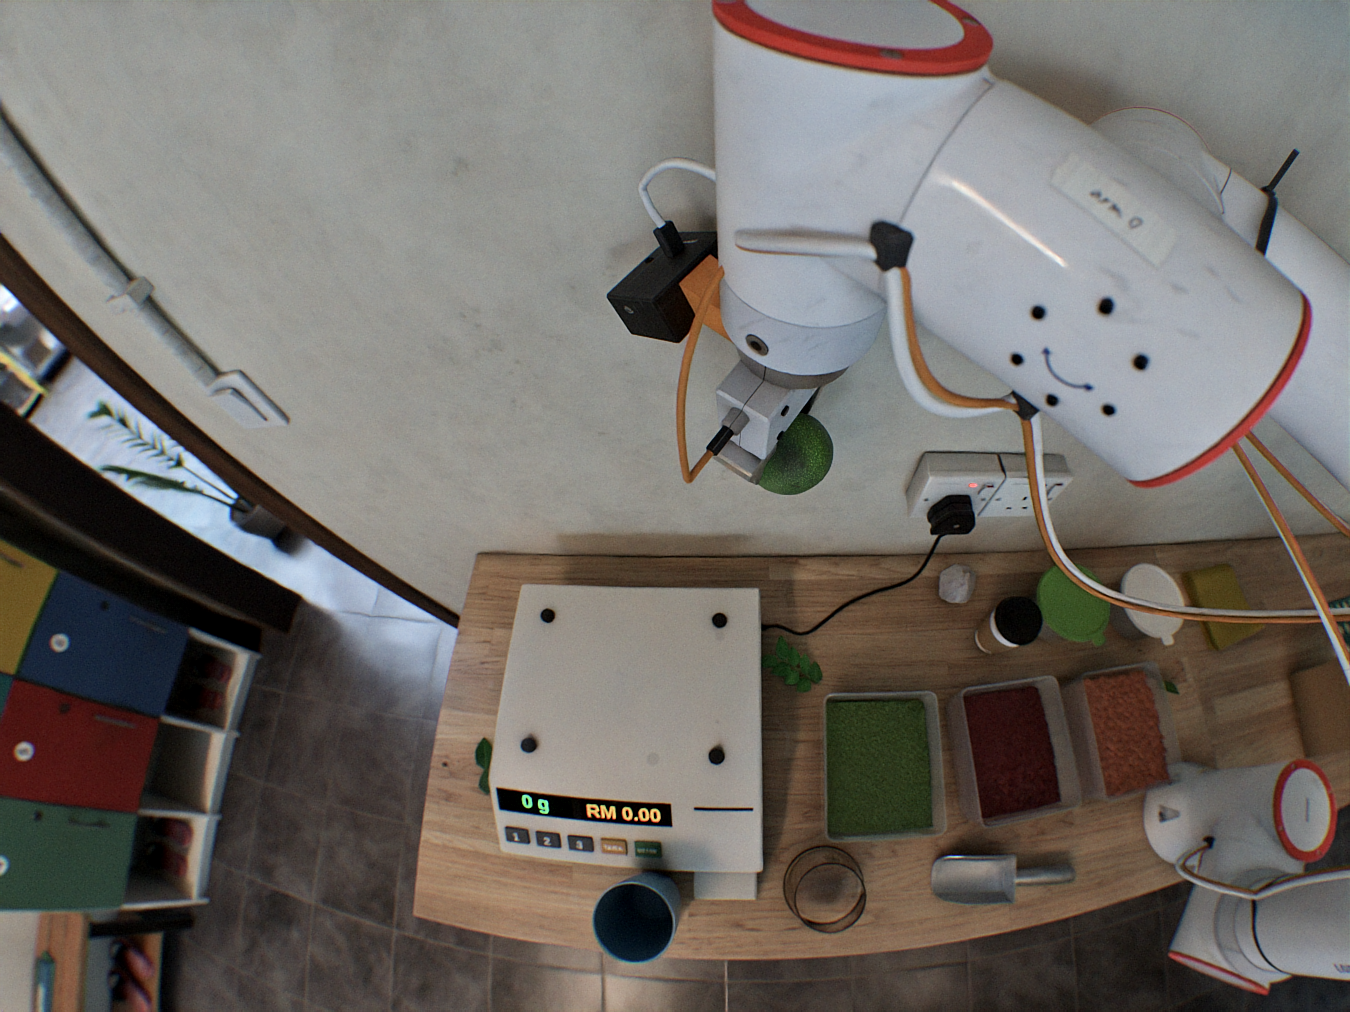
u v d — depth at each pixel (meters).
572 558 0.705
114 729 0.720
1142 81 0.186
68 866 0.454
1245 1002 0.794
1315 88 0.155
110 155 0.146
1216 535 0.723
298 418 0.412
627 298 0.246
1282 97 0.168
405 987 0.872
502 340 0.355
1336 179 0.198
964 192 0.100
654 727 0.508
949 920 0.458
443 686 1.381
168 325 0.271
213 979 0.714
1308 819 0.315
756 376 0.240
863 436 0.477
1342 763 0.502
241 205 0.214
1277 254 0.122
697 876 0.466
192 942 0.758
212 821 0.993
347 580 1.552
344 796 1.151
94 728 0.658
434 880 0.454
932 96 0.095
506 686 0.522
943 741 0.578
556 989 0.939
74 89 0.101
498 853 0.484
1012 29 0.176
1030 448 0.179
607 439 0.473
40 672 0.533
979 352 0.131
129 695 0.793
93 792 0.602
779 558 0.714
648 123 0.226
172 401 0.360
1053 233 0.095
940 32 0.095
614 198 0.264
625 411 0.438
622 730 0.504
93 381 2.312
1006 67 0.194
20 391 2.066
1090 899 0.457
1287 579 0.693
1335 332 0.118
